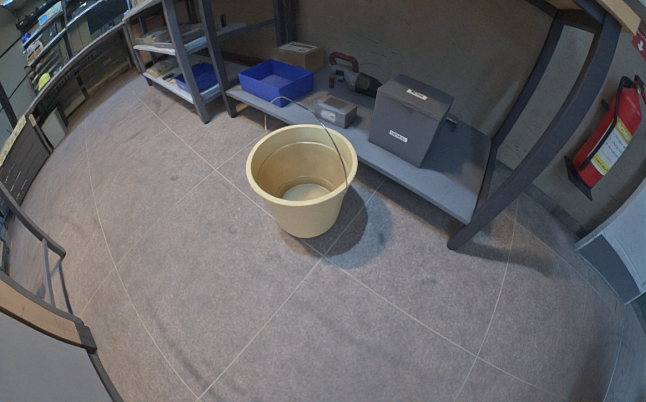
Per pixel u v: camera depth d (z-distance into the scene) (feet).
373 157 2.271
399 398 1.481
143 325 1.628
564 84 1.532
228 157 2.966
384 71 3.202
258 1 3.348
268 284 2.044
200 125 3.406
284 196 2.556
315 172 2.514
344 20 2.886
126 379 1.214
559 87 1.613
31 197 2.243
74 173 2.759
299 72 2.931
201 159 2.938
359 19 2.745
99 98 4.845
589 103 0.607
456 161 2.329
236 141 3.160
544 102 1.900
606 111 1.102
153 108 3.860
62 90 3.222
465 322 1.862
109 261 1.942
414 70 2.886
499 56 1.960
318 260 2.212
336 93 2.989
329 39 3.310
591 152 1.456
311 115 2.648
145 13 3.194
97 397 0.659
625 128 0.816
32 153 2.229
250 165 1.748
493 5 1.531
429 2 2.004
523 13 1.337
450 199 2.018
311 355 1.700
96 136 3.435
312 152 2.290
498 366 1.559
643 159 0.789
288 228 2.115
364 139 2.426
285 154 2.226
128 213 2.358
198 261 2.109
